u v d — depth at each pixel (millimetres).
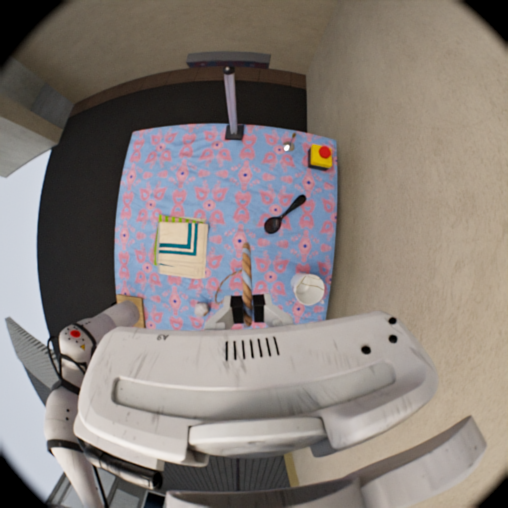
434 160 259
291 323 115
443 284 258
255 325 602
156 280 558
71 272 1161
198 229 538
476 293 173
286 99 1208
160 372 70
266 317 136
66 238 1124
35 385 1205
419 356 64
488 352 117
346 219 710
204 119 1171
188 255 544
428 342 270
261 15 528
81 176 1084
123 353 76
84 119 989
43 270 1099
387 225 459
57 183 1037
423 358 62
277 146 552
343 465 369
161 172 524
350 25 344
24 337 1078
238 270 580
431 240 298
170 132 510
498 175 106
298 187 571
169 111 1127
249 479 1769
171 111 1129
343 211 736
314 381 72
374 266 517
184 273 557
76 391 166
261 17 548
